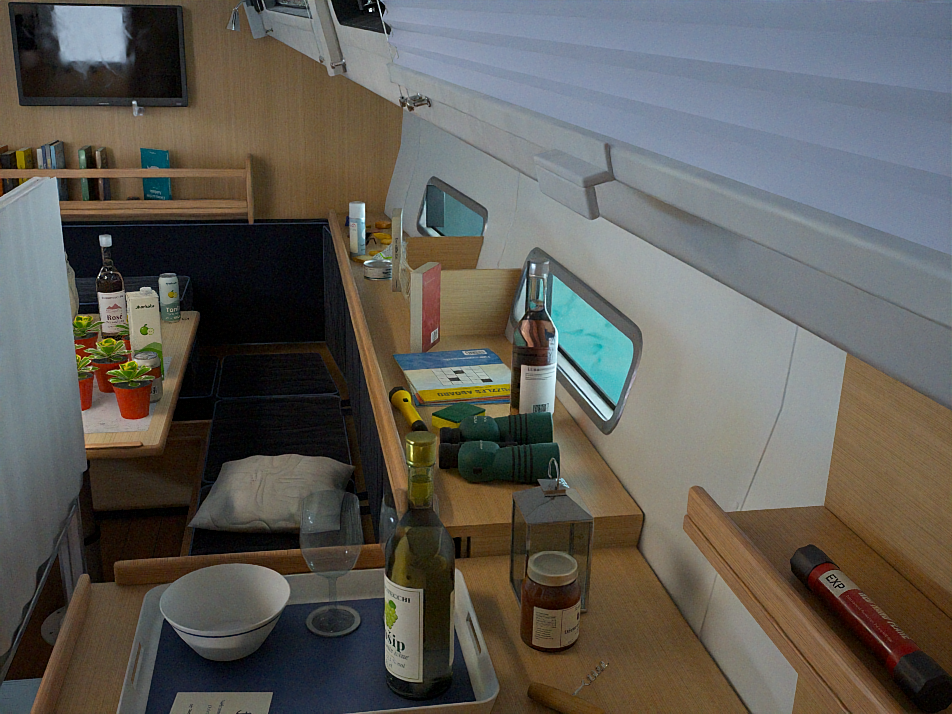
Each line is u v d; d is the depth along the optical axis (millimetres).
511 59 580
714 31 341
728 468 1241
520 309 2230
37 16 3241
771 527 861
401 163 3612
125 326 2626
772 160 330
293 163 3629
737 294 1277
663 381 1469
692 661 1185
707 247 446
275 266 3656
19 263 1620
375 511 2192
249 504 2368
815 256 297
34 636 2728
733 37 328
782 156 326
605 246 1794
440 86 744
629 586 1343
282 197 3661
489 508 1443
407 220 3389
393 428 1592
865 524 840
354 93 3589
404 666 1078
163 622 1226
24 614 1599
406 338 2223
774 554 816
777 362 1171
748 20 316
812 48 285
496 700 1108
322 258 3680
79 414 2019
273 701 1088
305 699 1093
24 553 1571
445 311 2231
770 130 315
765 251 394
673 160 390
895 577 785
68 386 1921
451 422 1707
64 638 1141
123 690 1051
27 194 1708
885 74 253
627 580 1358
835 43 276
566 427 1746
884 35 257
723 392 1294
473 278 2218
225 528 2356
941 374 306
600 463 1603
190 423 3290
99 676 1130
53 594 2931
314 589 1287
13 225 1594
